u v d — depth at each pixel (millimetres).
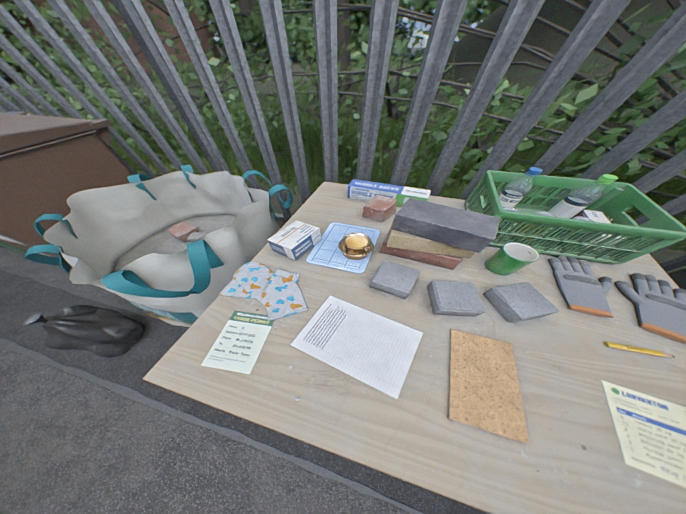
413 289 563
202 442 856
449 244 510
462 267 616
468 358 437
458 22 515
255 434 872
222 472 797
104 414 922
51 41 817
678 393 397
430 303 533
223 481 780
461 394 393
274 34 627
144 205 1070
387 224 759
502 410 376
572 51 506
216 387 407
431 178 885
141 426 892
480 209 688
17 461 821
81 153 979
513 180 721
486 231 459
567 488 314
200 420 904
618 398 391
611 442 349
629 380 412
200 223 1293
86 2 678
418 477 323
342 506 738
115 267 1043
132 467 807
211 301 889
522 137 675
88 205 951
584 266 595
